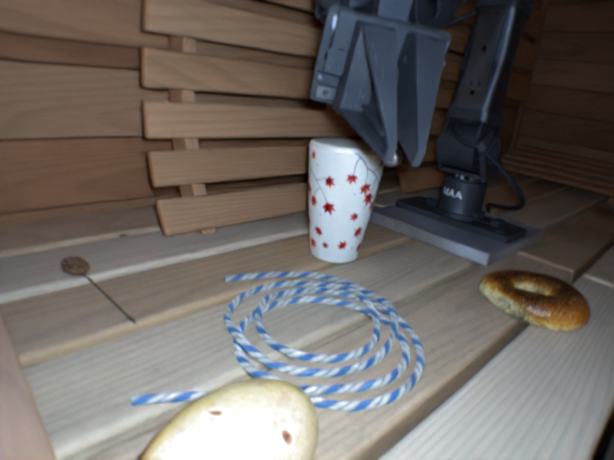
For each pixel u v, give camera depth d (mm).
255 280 434
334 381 300
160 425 247
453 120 619
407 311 407
